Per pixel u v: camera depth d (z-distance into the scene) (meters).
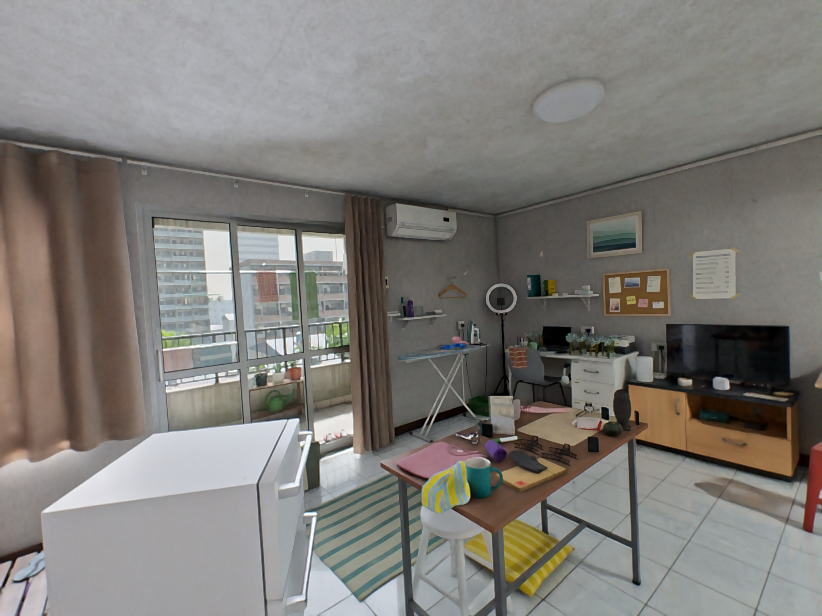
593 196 3.673
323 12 1.259
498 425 1.629
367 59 1.515
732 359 2.780
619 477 2.615
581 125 2.235
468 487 1.118
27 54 1.390
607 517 2.169
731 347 2.780
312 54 1.467
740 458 2.591
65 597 1.006
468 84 1.733
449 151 2.521
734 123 2.333
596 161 2.884
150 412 2.406
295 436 1.546
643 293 3.369
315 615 1.600
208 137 2.128
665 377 3.189
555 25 1.381
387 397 3.380
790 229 2.625
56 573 1.000
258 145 2.267
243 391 2.782
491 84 1.744
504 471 1.258
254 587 1.092
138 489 1.088
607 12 1.332
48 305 2.054
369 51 1.467
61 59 1.425
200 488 1.073
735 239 2.858
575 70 1.671
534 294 4.105
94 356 2.167
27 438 1.954
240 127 2.029
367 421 3.204
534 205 4.172
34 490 2.075
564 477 1.223
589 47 1.518
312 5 1.227
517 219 4.380
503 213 4.510
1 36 1.297
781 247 2.665
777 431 2.545
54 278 2.063
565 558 1.857
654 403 2.988
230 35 1.343
